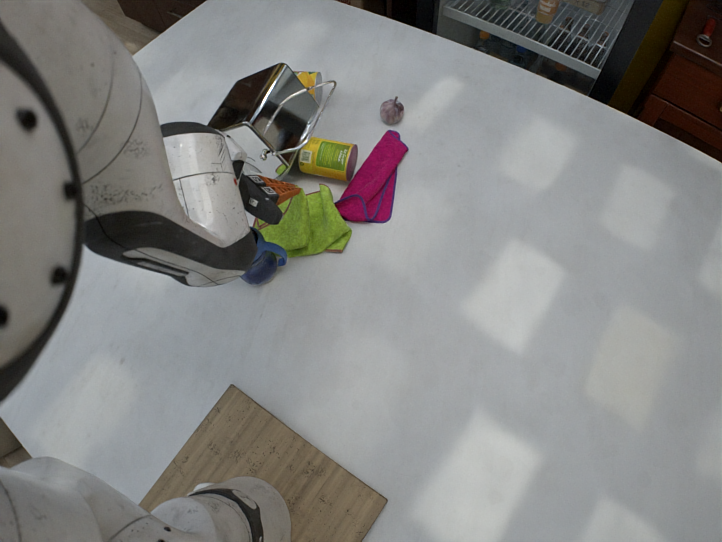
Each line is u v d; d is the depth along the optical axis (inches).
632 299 28.07
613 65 36.05
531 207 31.83
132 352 28.13
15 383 3.49
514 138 35.01
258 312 29.05
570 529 22.03
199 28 44.66
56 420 26.12
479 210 31.91
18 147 2.96
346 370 26.98
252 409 25.58
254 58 41.44
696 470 22.76
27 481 6.80
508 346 27.13
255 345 28.00
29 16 5.45
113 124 8.18
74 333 28.93
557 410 25.12
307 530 22.39
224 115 29.37
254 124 27.03
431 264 30.06
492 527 22.42
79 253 4.33
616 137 34.73
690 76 38.40
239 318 28.92
